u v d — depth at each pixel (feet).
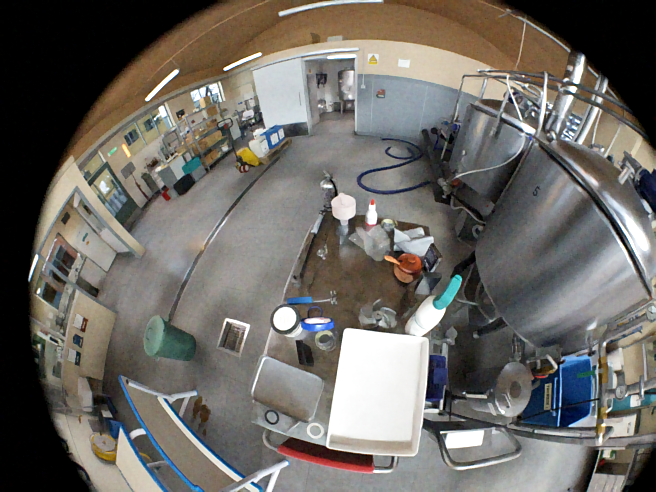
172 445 1.324
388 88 7.008
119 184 4.728
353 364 1.736
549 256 1.815
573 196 1.079
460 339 4.628
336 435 1.442
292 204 6.825
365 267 2.204
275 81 6.151
